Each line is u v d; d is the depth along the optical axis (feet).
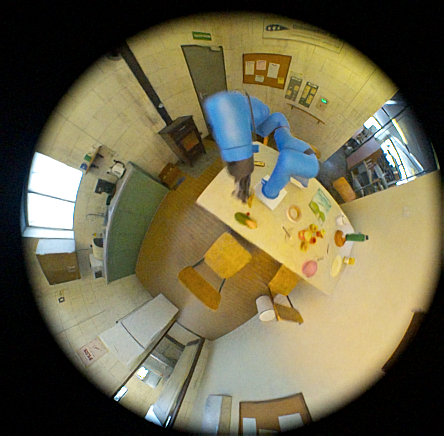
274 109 2.774
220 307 3.658
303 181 1.473
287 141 0.688
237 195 0.702
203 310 3.667
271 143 4.579
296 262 1.505
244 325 3.237
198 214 4.275
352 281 0.806
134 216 2.955
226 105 0.188
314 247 1.501
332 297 1.129
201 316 3.606
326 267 1.398
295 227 1.588
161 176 4.366
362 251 0.877
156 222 4.432
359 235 0.897
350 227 1.412
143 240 4.382
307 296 2.041
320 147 3.226
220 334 3.319
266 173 1.752
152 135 2.096
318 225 1.546
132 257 3.561
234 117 0.250
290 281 2.300
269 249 1.581
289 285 2.284
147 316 1.742
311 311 1.417
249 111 0.246
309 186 1.658
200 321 3.547
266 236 1.612
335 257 1.334
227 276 2.472
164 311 2.771
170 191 4.560
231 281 3.823
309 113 1.593
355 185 2.965
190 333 3.363
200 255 4.051
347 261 1.155
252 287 3.719
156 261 4.165
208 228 4.167
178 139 2.517
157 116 1.438
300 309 1.846
